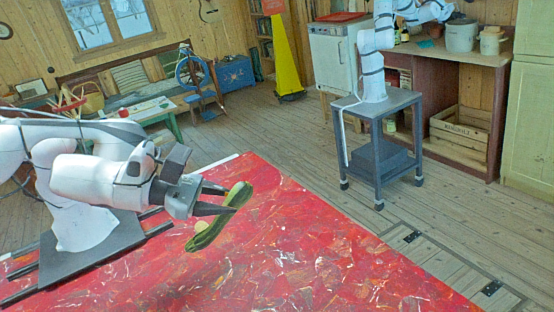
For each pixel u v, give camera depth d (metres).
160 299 0.849
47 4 4.161
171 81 4.676
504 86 2.093
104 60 4.670
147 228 1.113
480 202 2.257
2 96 4.108
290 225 0.996
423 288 0.740
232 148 3.634
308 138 3.509
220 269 0.899
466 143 2.524
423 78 2.642
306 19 4.538
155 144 3.692
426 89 2.699
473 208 2.222
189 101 4.299
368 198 2.508
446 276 1.826
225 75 5.102
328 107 4.113
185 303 0.825
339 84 3.260
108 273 0.962
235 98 5.052
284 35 4.208
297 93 4.472
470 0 2.466
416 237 2.101
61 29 4.313
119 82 4.643
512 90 2.024
